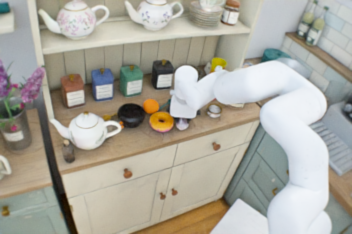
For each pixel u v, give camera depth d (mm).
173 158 1229
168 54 1409
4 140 1012
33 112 1150
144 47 1312
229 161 1547
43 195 985
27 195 943
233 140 1377
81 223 1260
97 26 1043
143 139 1090
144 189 1319
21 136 949
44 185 912
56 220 1129
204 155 1343
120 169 1102
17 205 954
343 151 1198
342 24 1448
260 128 1414
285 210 504
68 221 1673
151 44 1318
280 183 1356
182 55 1457
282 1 1527
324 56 1540
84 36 952
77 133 940
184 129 1165
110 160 1010
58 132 1050
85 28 904
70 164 949
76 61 1192
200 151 1297
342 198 1004
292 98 546
